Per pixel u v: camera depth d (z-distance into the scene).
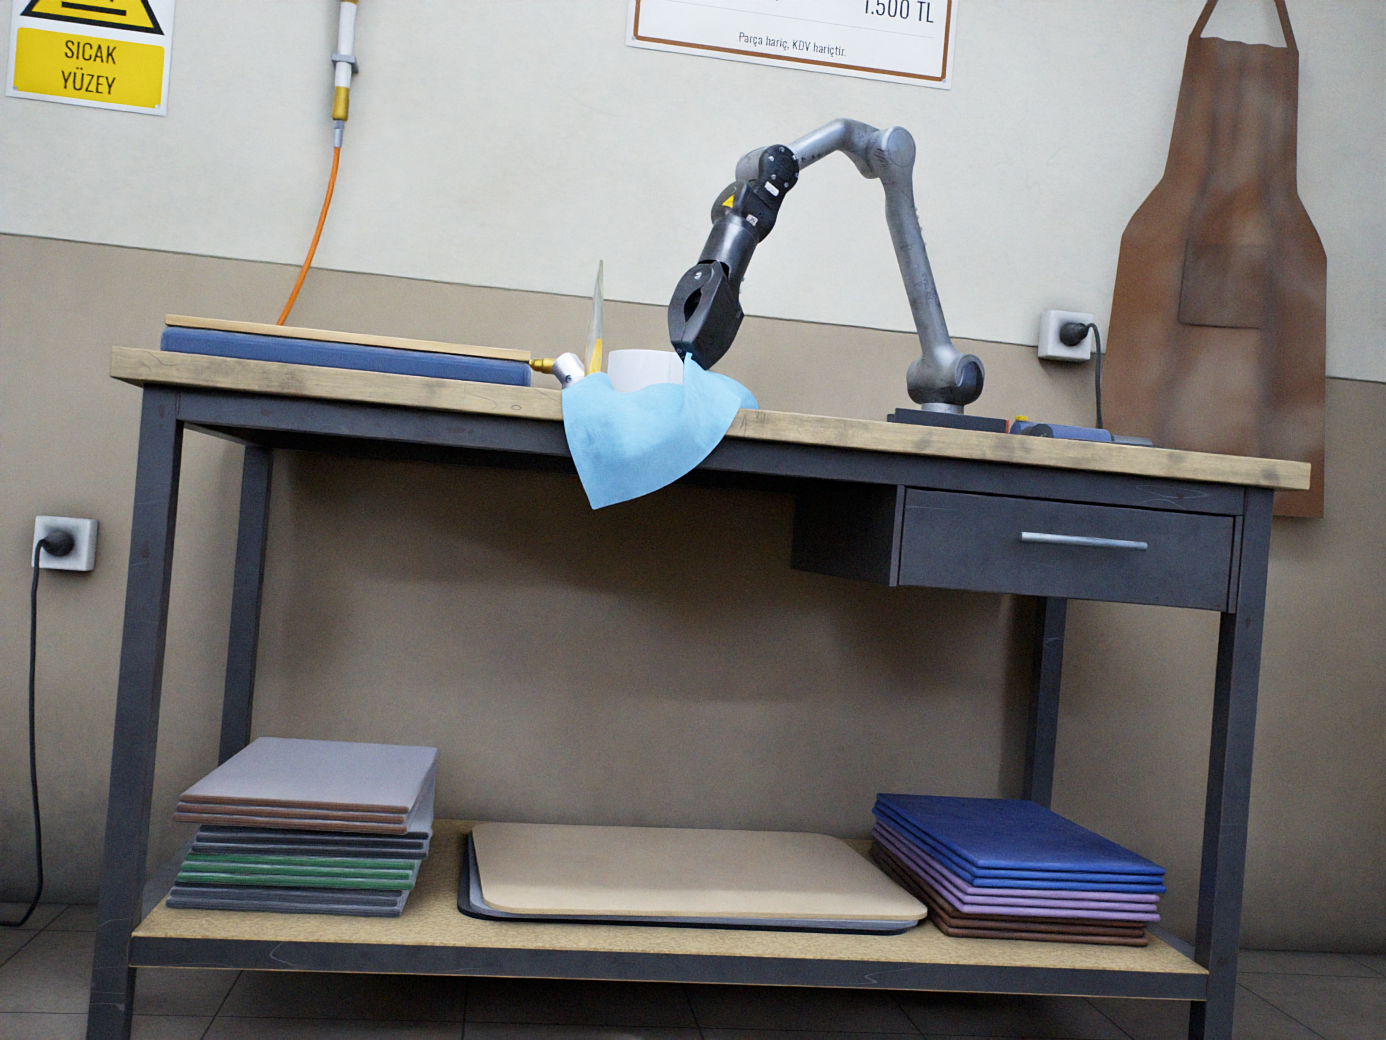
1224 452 2.358
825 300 2.316
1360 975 2.338
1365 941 2.476
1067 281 2.381
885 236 2.331
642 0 2.263
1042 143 2.373
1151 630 2.410
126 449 2.146
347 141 2.194
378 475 2.205
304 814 1.614
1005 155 2.363
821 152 1.797
